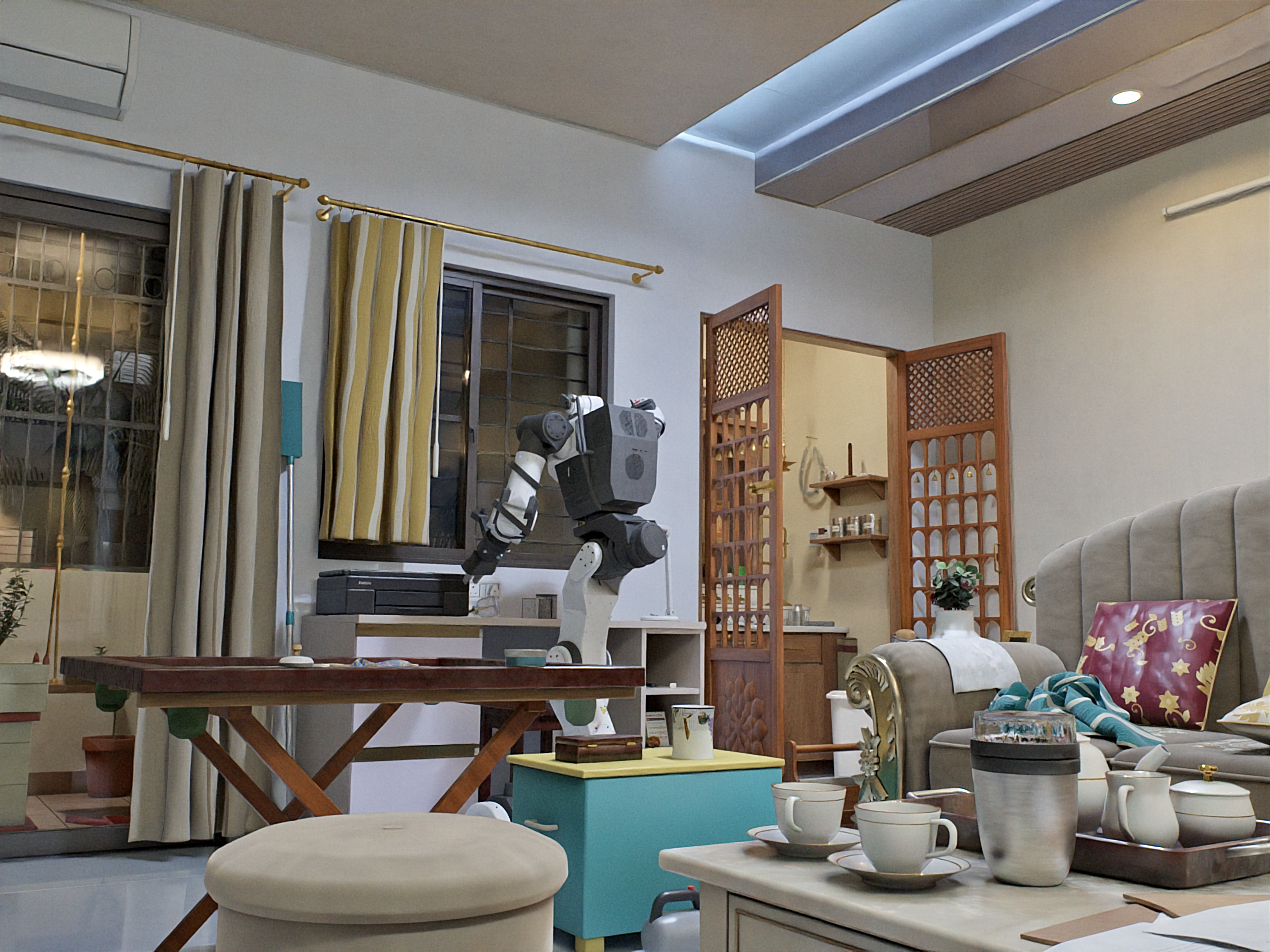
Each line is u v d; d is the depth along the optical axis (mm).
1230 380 4618
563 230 4857
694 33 4185
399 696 1938
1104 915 1037
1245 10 3826
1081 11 3973
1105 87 4383
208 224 3895
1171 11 3838
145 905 3043
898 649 3000
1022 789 1168
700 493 5107
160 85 4053
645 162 5114
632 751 2866
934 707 2942
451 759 3753
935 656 3016
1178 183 4876
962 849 1375
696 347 5157
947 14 4224
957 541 5717
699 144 5284
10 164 3777
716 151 5332
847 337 5643
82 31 3726
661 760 2872
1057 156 4998
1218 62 4182
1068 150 4935
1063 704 2761
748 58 4360
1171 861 1161
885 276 5821
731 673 4822
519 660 2035
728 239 5316
